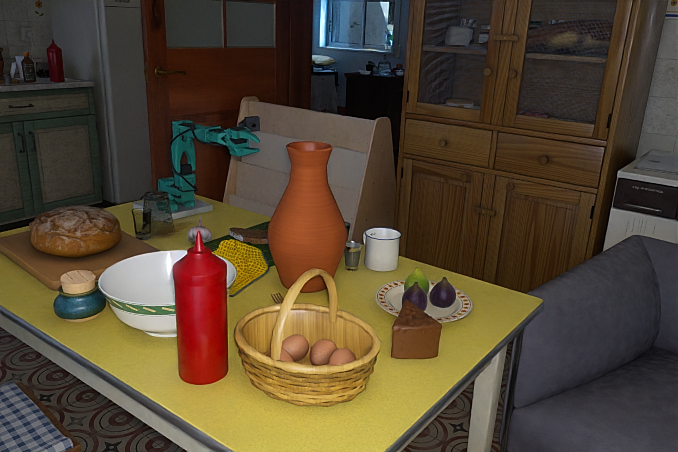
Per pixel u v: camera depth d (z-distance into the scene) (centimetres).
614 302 151.7
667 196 199.7
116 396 109.3
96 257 133.9
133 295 114.0
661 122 249.7
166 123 307.6
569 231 236.9
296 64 374.3
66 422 200.8
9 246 138.0
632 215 208.0
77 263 130.4
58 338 104.9
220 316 91.5
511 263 254.6
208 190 339.2
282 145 317.6
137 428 199.2
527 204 244.3
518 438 146.4
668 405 138.5
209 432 83.0
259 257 140.6
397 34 805.9
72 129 367.0
